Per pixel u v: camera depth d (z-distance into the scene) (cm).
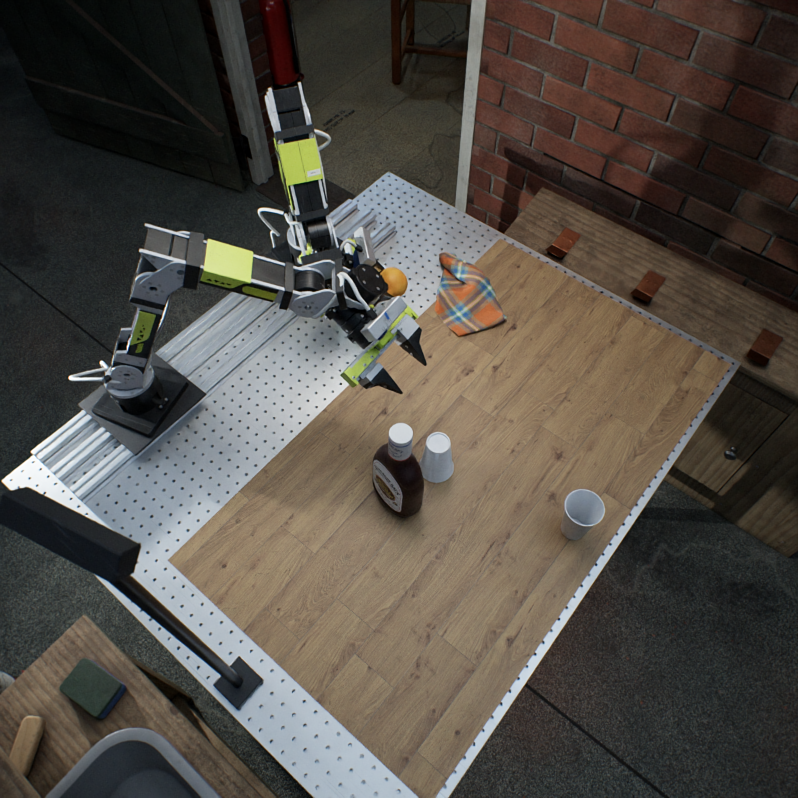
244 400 143.9
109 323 260.5
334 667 114.5
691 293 176.7
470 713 110.5
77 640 126.8
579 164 183.1
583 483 132.7
